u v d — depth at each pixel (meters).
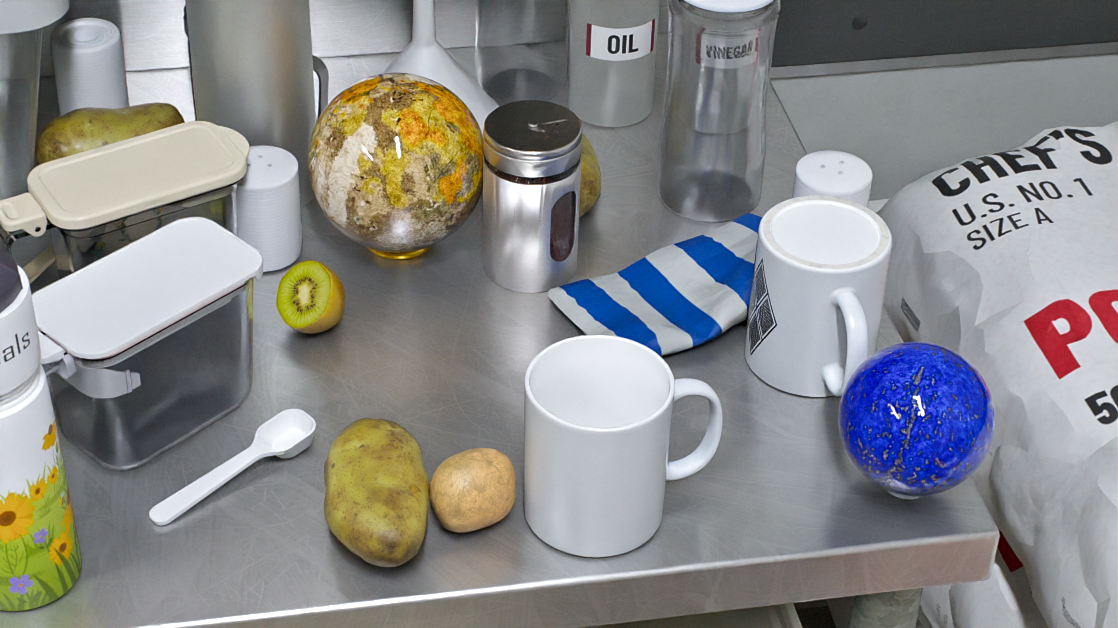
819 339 1.212
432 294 1.313
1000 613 1.456
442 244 1.357
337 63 1.541
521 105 1.292
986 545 1.153
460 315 1.296
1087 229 1.455
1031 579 1.369
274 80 1.314
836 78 1.669
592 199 1.357
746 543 1.137
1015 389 1.371
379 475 1.111
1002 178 1.511
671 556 1.128
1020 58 1.685
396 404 1.225
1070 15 1.663
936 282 1.494
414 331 1.282
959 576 1.165
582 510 1.102
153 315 1.120
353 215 1.283
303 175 1.374
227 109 1.324
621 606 1.130
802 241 1.207
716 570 1.125
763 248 1.205
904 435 1.106
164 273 1.151
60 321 1.113
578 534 1.113
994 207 1.487
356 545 1.092
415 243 1.302
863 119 1.699
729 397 1.238
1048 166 1.520
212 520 1.142
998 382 1.388
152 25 1.502
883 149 1.722
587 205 1.355
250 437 1.198
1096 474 1.289
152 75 1.520
